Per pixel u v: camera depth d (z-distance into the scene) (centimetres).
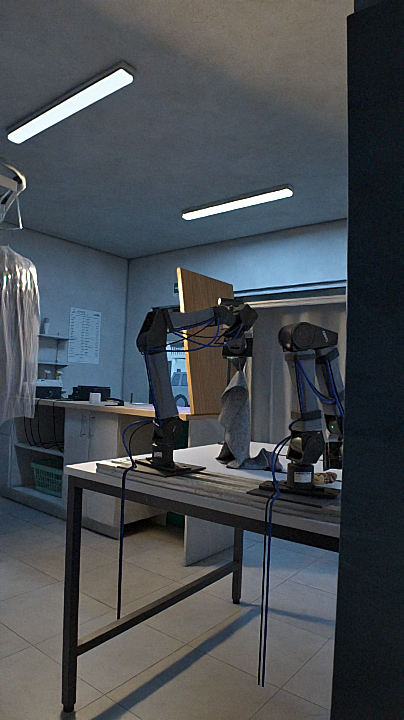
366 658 9.1
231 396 166.4
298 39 222.9
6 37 226.6
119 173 385.9
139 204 454.5
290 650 189.5
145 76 257.3
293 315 229.0
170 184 404.9
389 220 9.4
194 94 273.0
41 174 391.3
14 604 218.4
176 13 209.3
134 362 645.0
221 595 239.8
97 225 522.0
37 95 277.4
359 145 9.9
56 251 571.1
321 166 358.4
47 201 453.1
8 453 403.9
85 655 180.1
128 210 471.9
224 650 188.3
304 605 230.9
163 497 126.0
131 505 328.1
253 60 240.4
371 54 9.8
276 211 458.8
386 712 8.7
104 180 400.7
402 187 9.3
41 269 554.6
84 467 150.7
